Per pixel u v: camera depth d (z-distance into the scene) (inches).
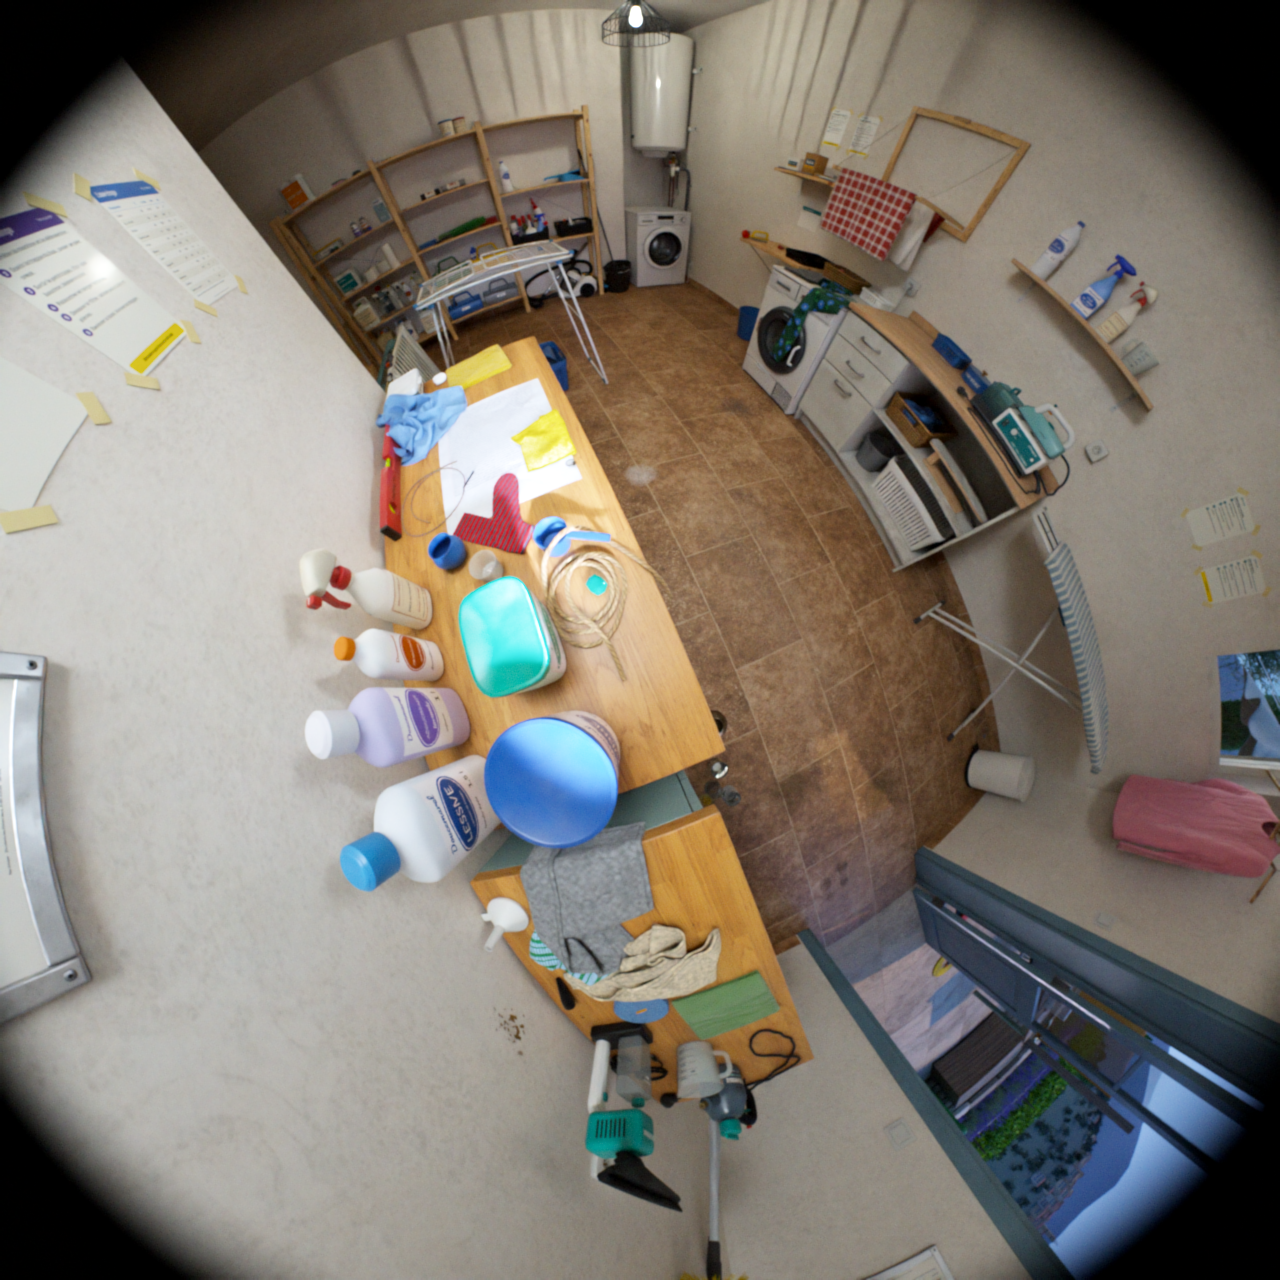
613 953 13.29
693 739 17.50
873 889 43.88
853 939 41.56
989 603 43.51
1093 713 14.77
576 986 12.82
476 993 9.26
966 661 51.66
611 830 17.59
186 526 3.92
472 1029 7.08
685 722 17.65
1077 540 18.80
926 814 46.24
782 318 40.35
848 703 50.89
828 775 48.85
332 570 10.30
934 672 51.44
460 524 19.69
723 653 52.58
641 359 65.29
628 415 61.17
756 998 12.48
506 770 11.10
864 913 42.81
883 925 41.62
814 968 32.38
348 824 9.44
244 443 6.37
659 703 17.83
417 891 11.07
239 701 6.09
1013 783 32.32
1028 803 30.08
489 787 10.95
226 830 3.68
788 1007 12.43
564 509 19.80
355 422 16.97
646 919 14.53
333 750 7.59
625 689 17.97
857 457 53.85
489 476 20.42
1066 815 19.64
